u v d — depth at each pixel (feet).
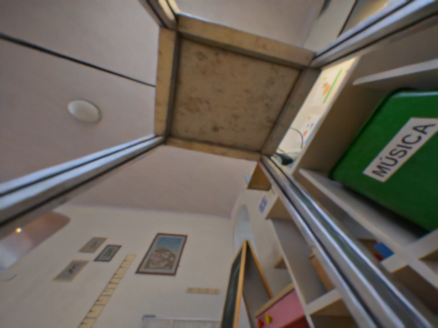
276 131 1.399
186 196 9.621
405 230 0.862
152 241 8.123
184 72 1.230
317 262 1.432
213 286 6.553
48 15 4.920
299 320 1.797
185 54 1.164
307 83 1.179
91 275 6.271
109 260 6.905
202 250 8.117
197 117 1.436
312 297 1.279
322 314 1.159
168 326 5.184
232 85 1.286
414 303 0.371
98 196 9.561
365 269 0.438
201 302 5.955
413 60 1.150
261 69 1.223
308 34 5.018
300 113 4.370
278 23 5.072
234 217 10.182
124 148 0.958
